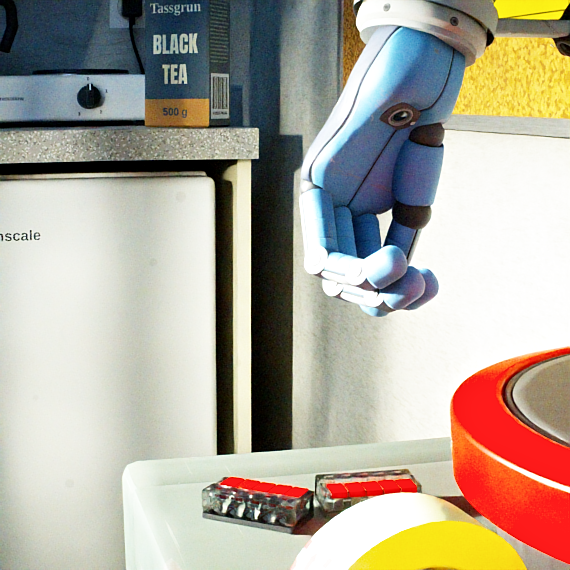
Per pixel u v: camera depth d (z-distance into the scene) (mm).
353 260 473
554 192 865
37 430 1441
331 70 1404
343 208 509
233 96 1952
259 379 1845
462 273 1043
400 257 462
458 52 488
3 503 1444
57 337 1429
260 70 1758
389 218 1226
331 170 491
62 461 1457
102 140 1381
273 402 1760
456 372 1065
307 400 1572
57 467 1457
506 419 324
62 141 1368
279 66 1646
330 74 1409
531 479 286
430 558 231
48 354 1429
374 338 1289
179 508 389
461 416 337
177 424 1492
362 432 1344
